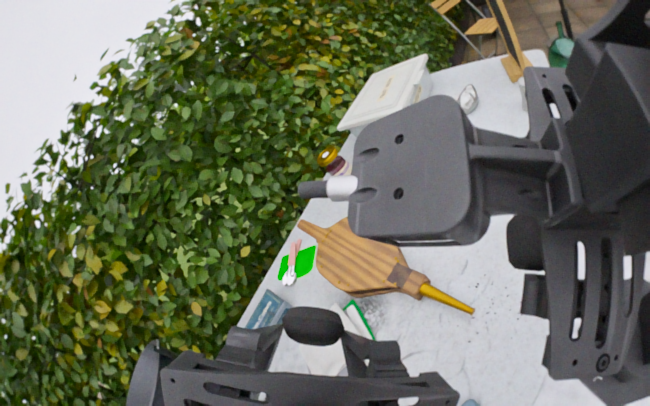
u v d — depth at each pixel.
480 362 0.246
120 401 0.579
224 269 0.806
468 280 0.333
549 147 0.051
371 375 0.117
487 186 0.058
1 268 0.308
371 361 0.122
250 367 0.110
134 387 0.444
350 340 0.168
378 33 1.156
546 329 0.200
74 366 0.465
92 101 0.491
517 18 1.547
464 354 0.270
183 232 0.733
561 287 0.057
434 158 0.063
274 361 0.516
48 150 0.438
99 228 0.579
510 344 0.229
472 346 0.269
